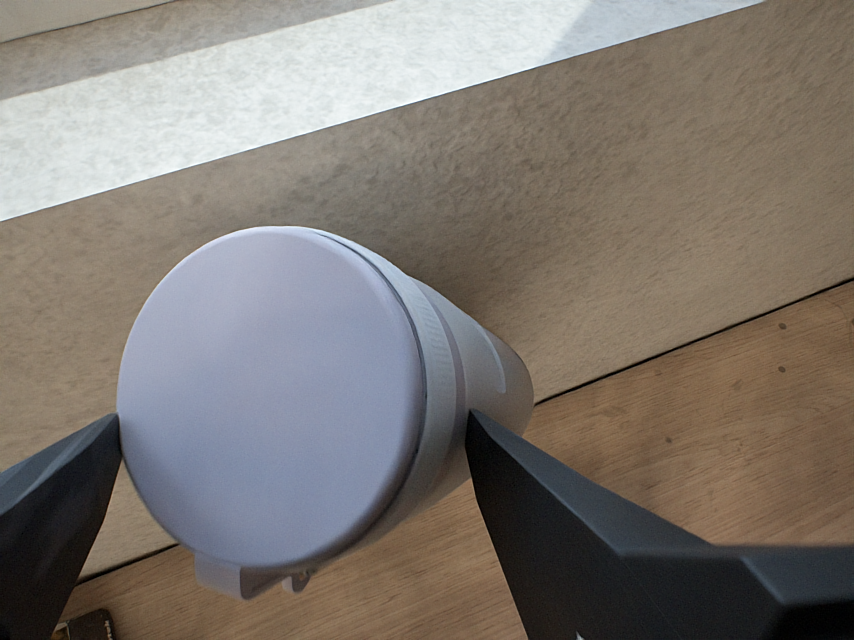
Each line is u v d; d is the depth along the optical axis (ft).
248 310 0.350
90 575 1.610
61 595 0.303
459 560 1.594
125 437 0.367
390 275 0.348
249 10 0.679
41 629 0.286
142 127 0.585
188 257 0.369
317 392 0.330
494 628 1.510
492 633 1.505
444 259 0.882
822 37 0.766
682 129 0.825
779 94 0.843
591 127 0.741
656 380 1.843
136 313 0.715
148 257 0.641
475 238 0.864
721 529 1.618
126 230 0.595
